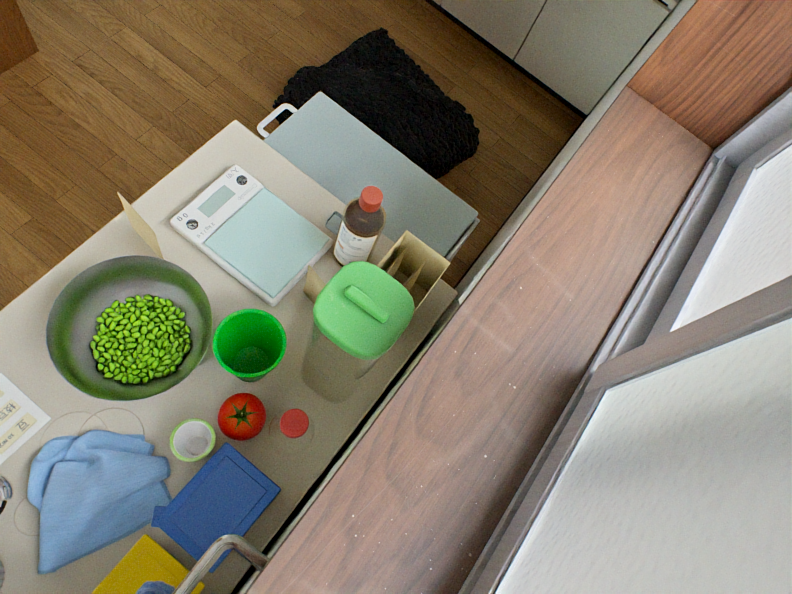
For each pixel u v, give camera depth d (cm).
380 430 43.7
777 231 43.3
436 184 110.1
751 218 49.5
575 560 31.3
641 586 25.1
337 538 40.3
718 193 59.9
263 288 78.3
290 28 210.3
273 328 70.7
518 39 209.4
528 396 47.6
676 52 58.3
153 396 65.8
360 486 41.9
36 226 163.0
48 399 70.0
